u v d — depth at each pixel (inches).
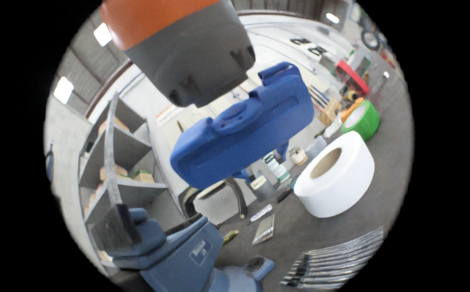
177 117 35.87
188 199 17.25
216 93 3.19
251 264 3.19
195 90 2.73
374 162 2.45
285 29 68.61
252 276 2.42
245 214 14.74
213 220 22.84
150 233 2.17
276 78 4.23
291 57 43.71
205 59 2.10
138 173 22.64
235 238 9.31
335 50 51.79
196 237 4.40
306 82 33.69
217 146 4.73
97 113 61.65
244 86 35.22
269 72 4.01
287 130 4.90
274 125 4.66
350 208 2.45
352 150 3.33
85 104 88.21
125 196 14.39
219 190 25.72
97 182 18.37
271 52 46.41
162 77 2.33
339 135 10.50
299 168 17.76
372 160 2.51
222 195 25.16
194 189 17.39
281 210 9.21
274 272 2.35
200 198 25.37
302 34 63.77
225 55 2.18
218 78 2.48
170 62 2.00
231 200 24.45
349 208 2.52
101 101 71.33
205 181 5.41
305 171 7.93
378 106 3.54
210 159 4.93
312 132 27.91
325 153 6.92
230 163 5.14
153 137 34.33
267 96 4.01
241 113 4.23
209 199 25.08
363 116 4.07
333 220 2.93
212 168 5.10
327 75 37.03
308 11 171.90
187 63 2.07
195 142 3.91
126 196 14.64
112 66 103.42
